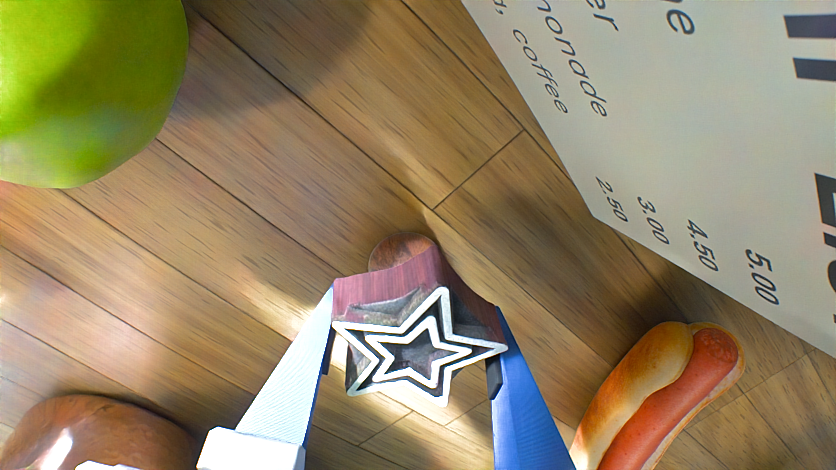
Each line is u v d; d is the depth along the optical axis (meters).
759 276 0.096
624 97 0.095
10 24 0.067
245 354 0.196
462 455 0.249
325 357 0.132
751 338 0.218
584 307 0.194
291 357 0.126
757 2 0.052
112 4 0.077
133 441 0.194
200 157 0.148
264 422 0.108
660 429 0.190
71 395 0.202
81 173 0.092
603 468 0.219
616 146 0.115
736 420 0.261
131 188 0.151
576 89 0.111
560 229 0.172
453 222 0.167
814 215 0.068
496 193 0.162
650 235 0.136
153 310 0.180
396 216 0.165
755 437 0.276
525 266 0.180
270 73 0.136
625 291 0.192
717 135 0.077
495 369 0.140
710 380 0.167
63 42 0.072
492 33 0.128
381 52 0.135
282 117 0.143
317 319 0.140
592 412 0.211
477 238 0.172
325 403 0.216
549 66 0.114
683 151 0.090
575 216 0.170
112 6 0.077
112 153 0.093
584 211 0.169
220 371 0.201
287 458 0.099
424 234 0.169
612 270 0.185
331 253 0.171
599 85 0.101
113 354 0.193
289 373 0.121
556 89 0.121
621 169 0.122
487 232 0.171
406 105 0.144
